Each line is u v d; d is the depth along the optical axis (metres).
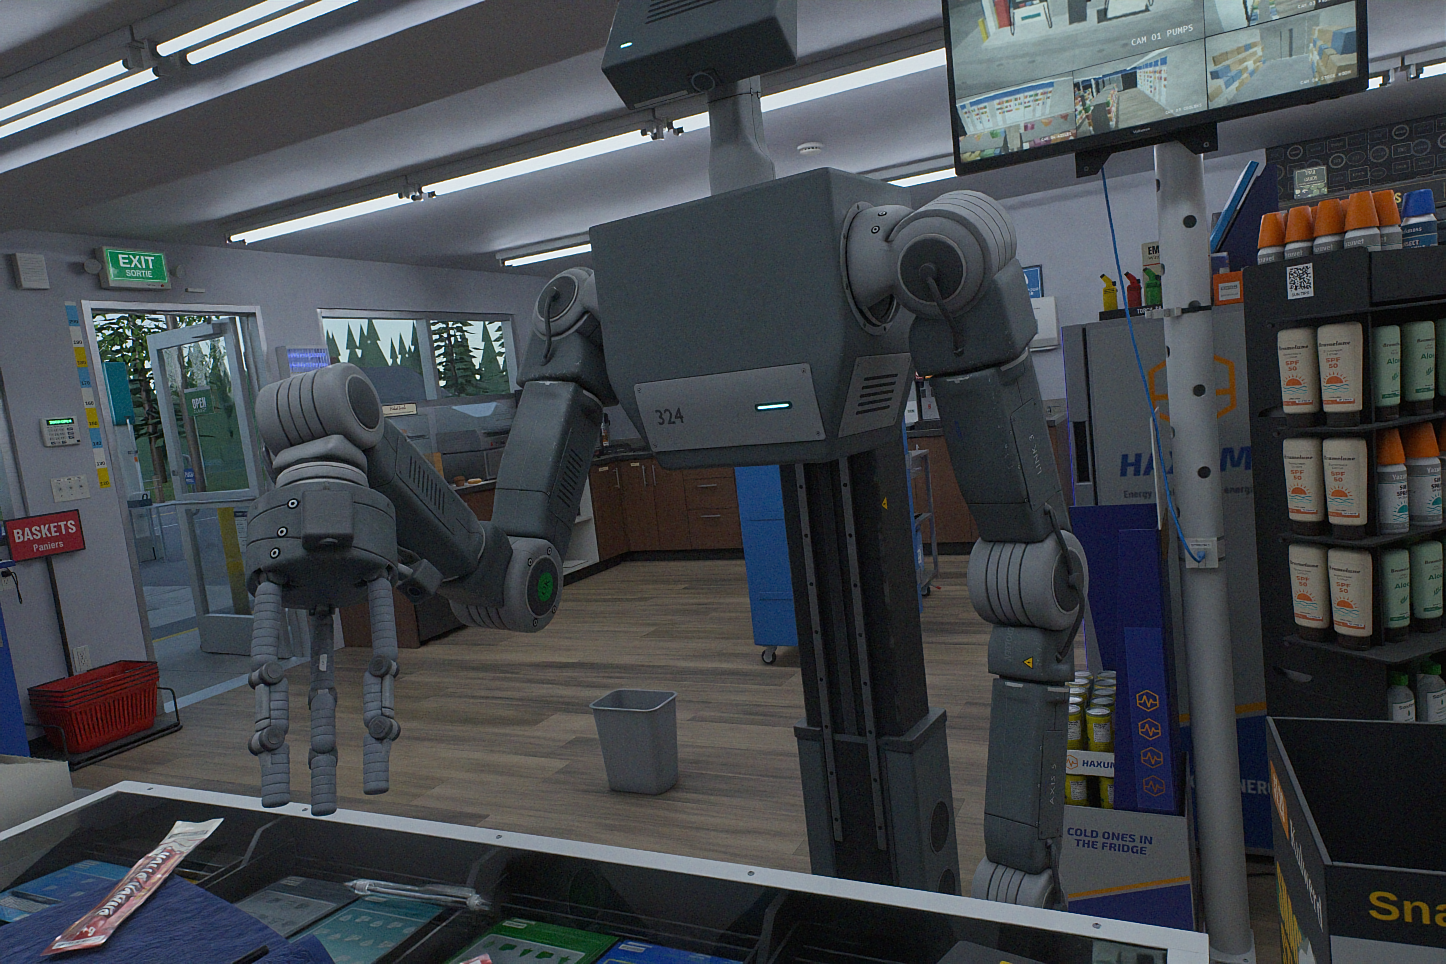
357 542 0.657
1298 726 0.530
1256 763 2.386
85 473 4.695
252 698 5.054
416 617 5.717
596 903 0.759
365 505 0.675
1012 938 0.609
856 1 2.860
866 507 1.104
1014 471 0.878
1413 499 1.782
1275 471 1.899
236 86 2.686
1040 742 0.912
